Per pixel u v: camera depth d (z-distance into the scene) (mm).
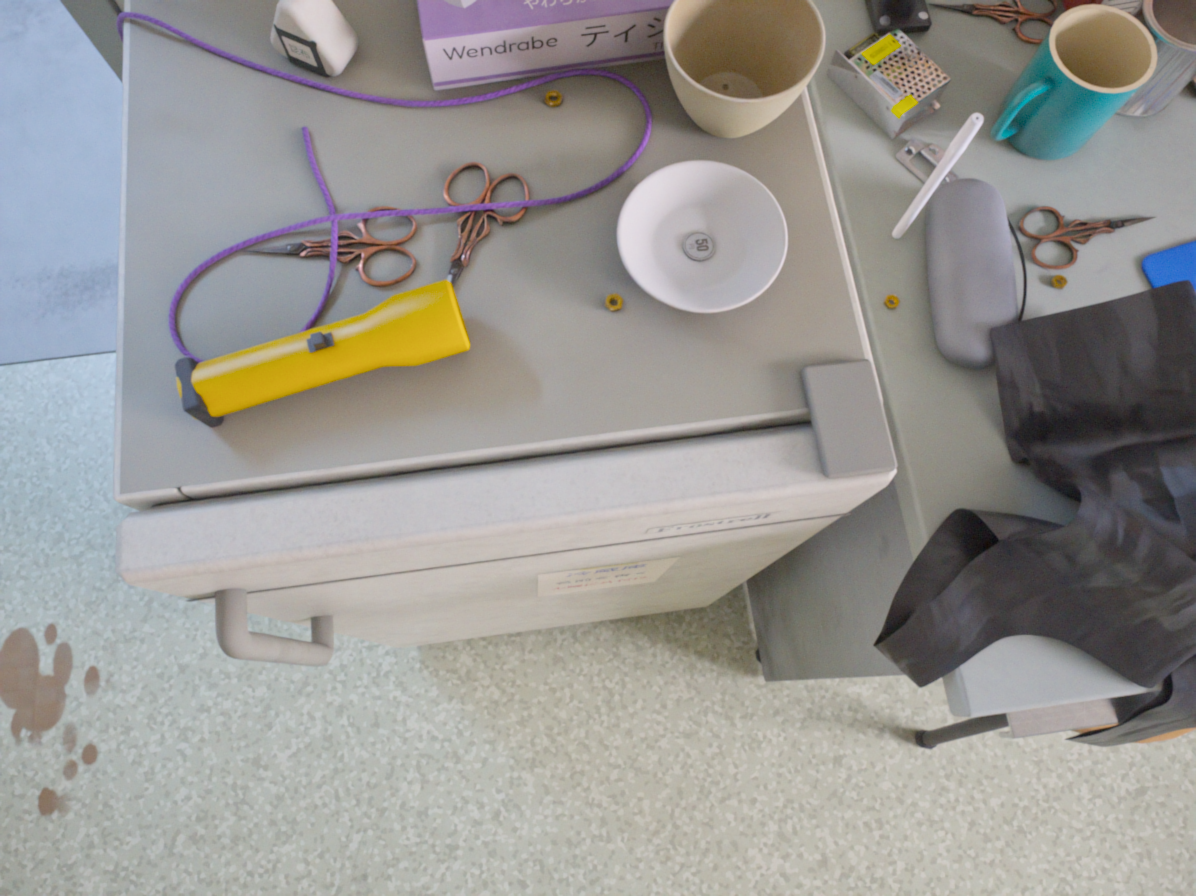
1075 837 1238
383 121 587
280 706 1277
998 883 1219
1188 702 600
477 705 1280
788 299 552
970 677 602
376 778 1250
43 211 1509
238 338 540
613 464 519
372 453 520
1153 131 733
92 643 1300
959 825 1240
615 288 553
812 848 1230
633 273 529
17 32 1616
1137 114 732
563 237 563
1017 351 631
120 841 1223
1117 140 730
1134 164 723
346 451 520
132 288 549
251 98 591
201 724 1269
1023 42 758
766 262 539
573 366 537
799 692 1291
